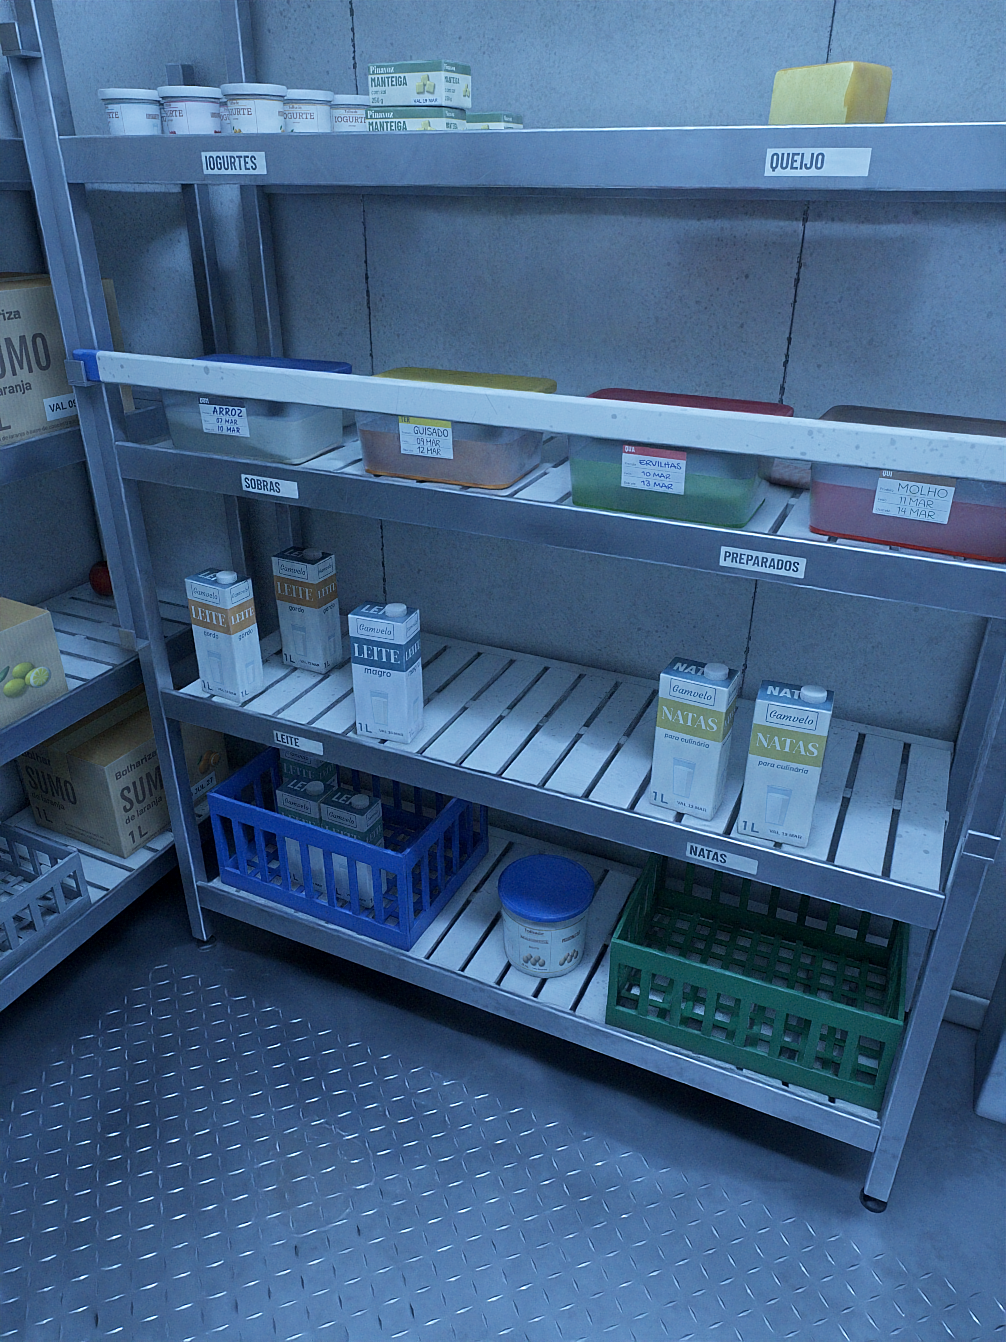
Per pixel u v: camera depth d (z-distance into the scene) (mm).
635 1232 1324
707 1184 1387
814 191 1206
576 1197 1369
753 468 1089
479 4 1308
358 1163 1415
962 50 1110
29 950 1587
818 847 1212
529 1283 1262
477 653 1706
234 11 1408
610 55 1266
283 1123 1474
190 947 1809
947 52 1116
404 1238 1315
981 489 1019
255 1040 1615
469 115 1111
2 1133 1456
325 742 1428
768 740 1161
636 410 993
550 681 1607
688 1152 1433
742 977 1323
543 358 1479
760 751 1171
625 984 1528
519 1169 1407
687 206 1303
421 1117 1484
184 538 1964
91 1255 1293
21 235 1720
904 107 1155
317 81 1448
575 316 1431
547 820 1307
